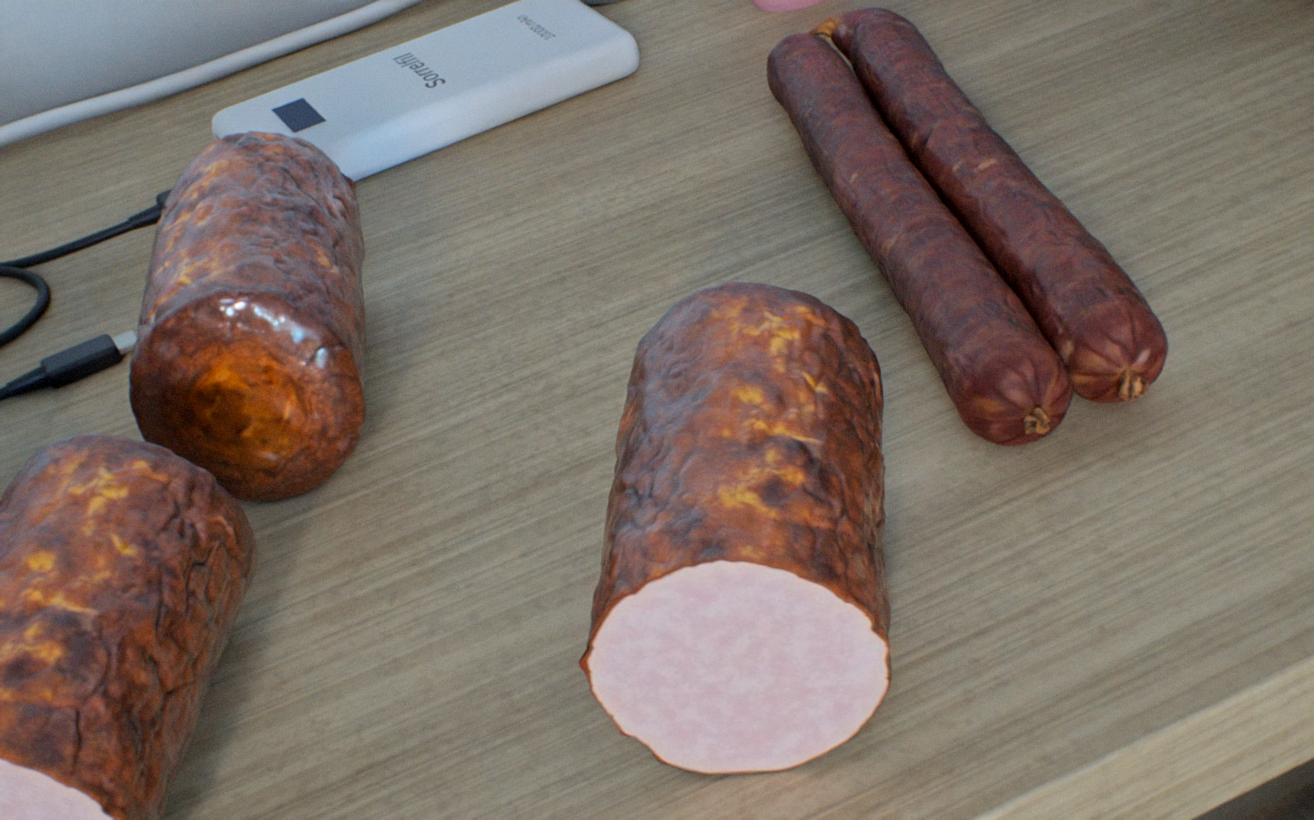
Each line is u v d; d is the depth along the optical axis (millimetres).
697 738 376
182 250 492
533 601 440
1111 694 383
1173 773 379
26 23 724
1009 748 376
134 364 470
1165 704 378
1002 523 433
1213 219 522
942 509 441
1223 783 387
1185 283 499
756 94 639
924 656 402
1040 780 367
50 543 389
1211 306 488
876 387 424
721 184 591
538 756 398
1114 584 409
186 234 499
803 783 378
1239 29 614
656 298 542
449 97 644
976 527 433
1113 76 603
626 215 586
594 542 454
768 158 600
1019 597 411
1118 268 467
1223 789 388
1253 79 584
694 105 641
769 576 348
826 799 374
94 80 745
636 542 359
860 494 378
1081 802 371
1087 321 449
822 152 558
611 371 515
